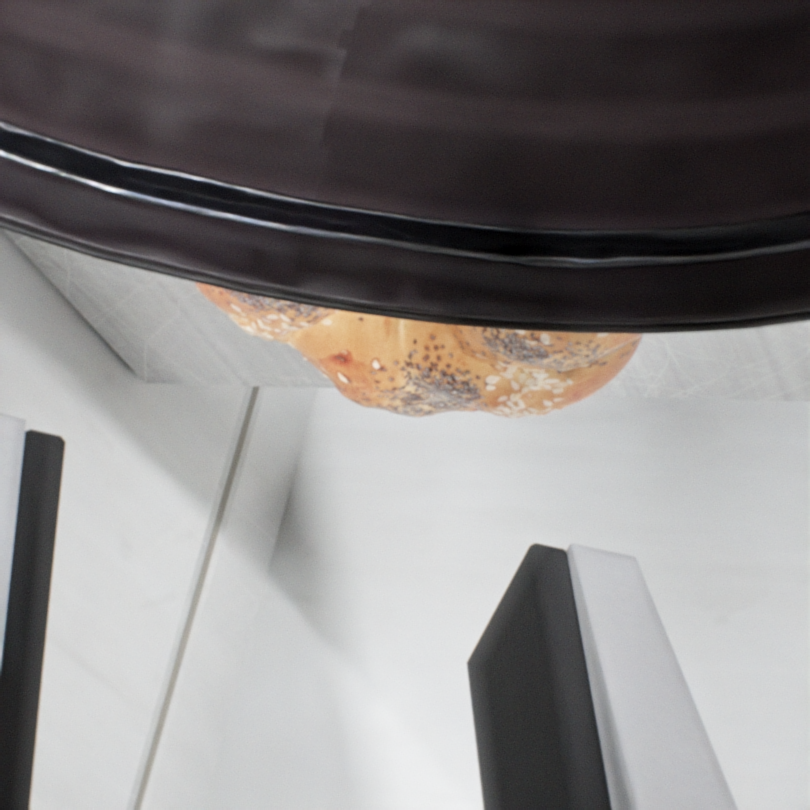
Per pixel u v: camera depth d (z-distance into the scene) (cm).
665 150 25.7
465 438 52.5
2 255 41.7
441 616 50.2
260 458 52.1
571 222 25.7
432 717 49.0
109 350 45.5
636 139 26.0
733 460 49.5
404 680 49.7
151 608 47.5
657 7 26.9
